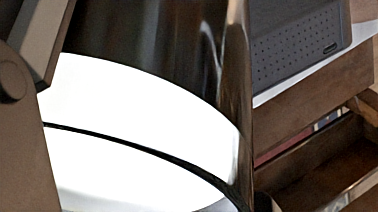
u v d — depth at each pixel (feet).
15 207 0.193
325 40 0.971
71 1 0.291
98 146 0.425
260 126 2.610
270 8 0.957
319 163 3.014
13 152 0.204
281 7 0.953
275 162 2.824
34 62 0.243
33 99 0.227
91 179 0.474
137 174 0.456
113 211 0.510
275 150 4.969
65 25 0.277
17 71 0.215
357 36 1.449
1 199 0.188
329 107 2.818
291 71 0.955
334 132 2.986
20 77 0.216
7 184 0.194
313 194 2.853
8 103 0.211
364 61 2.838
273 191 2.899
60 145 0.431
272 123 2.644
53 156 0.447
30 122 0.220
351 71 2.810
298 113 2.712
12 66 0.213
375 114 2.842
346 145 3.085
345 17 0.976
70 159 0.448
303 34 0.939
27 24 0.251
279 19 0.916
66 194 0.503
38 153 0.217
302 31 0.935
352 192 5.888
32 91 0.228
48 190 0.214
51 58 0.256
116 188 0.482
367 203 2.409
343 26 0.981
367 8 1.191
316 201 2.806
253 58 0.901
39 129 0.223
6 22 0.256
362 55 2.813
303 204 2.809
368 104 2.866
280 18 0.919
